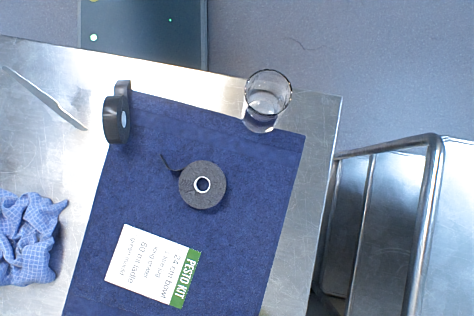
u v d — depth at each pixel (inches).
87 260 29.08
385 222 42.97
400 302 42.41
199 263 28.81
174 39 56.17
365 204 43.18
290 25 65.83
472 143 29.88
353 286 42.66
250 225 28.85
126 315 28.75
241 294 28.58
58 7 67.31
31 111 30.06
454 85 64.36
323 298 49.48
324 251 56.60
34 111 30.06
